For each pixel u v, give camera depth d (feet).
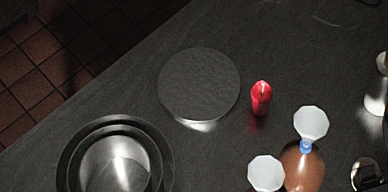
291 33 4.946
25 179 4.209
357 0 5.132
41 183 4.189
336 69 4.720
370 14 5.052
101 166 4.258
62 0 9.499
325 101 4.545
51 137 4.406
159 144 4.258
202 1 5.176
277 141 4.350
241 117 4.476
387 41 4.877
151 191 4.082
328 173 4.192
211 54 4.780
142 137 4.181
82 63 8.761
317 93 4.590
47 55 8.849
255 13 5.083
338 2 5.139
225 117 4.479
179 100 4.526
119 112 4.523
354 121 4.437
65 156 4.118
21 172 4.242
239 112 4.502
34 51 8.898
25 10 8.733
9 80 8.593
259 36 4.933
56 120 4.492
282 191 3.412
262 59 4.793
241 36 4.937
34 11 9.139
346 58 4.782
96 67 8.701
